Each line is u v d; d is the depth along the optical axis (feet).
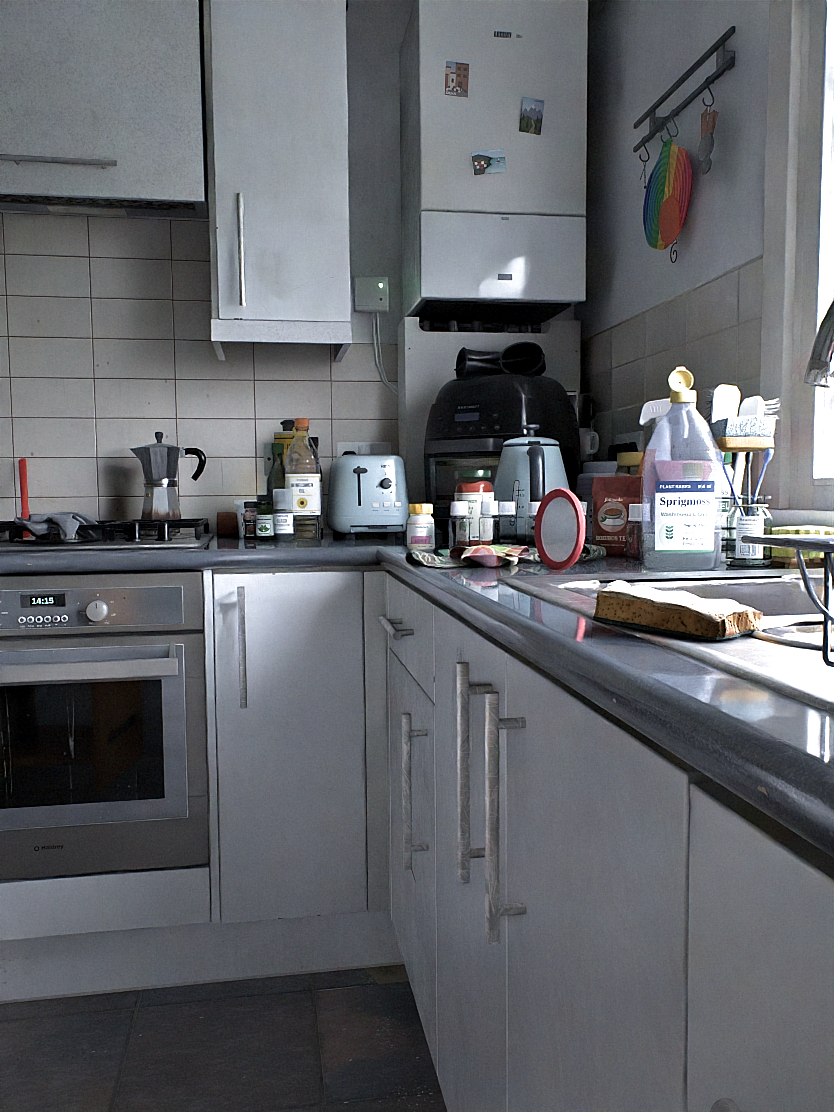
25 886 5.841
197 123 6.561
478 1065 3.562
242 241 6.548
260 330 6.746
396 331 7.969
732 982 1.573
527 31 6.890
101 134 6.464
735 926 1.557
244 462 7.815
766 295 4.968
